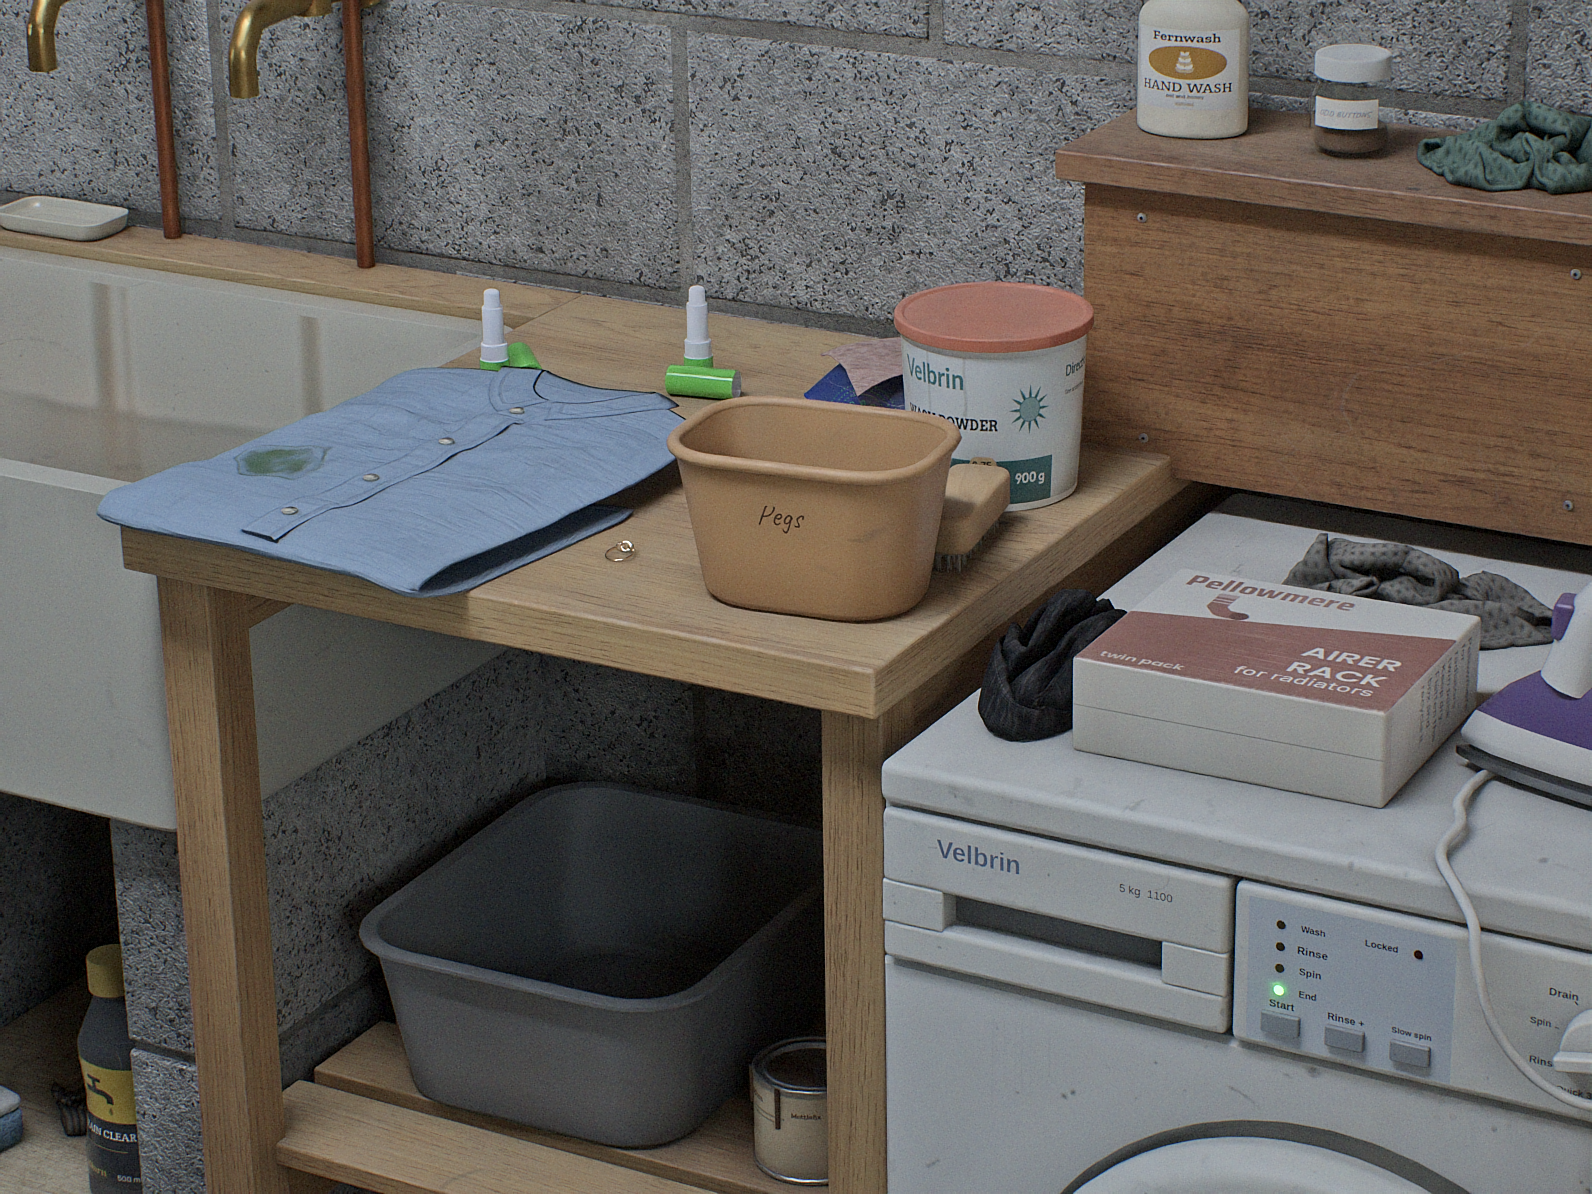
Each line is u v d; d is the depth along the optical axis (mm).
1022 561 2539
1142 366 2716
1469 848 2222
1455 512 2634
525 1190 2766
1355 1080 2263
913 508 2410
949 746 2371
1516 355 2574
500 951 3023
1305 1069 2278
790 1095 2742
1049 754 2357
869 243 2978
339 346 3133
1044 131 2873
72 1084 3300
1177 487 2748
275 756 2859
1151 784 2313
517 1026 2803
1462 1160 2245
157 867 2866
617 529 2608
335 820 2961
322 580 2563
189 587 2657
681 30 3001
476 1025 2822
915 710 2473
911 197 2947
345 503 2583
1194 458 2719
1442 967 2202
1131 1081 2342
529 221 3129
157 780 2794
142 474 3279
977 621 2488
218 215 3287
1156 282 2689
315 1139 2840
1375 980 2227
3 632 2819
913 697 2443
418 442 2702
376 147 3180
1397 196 2562
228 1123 2809
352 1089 2930
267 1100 2816
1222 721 2304
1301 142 2683
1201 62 2672
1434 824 2253
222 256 3236
